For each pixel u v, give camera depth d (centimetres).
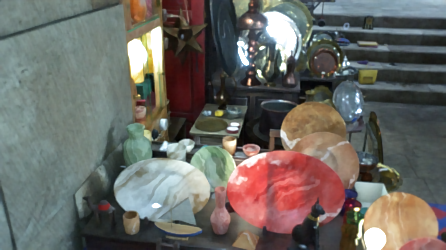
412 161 383.1
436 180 351.5
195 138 265.6
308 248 122.1
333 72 432.3
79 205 140.7
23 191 108.5
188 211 127.8
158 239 122.1
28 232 112.2
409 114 494.0
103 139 155.2
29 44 107.4
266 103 283.0
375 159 283.5
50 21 119.9
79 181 139.3
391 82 550.0
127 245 131.7
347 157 146.8
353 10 653.9
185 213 128.7
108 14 152.6
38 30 111.5
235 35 333.7
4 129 99.7
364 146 345.5
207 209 144.7
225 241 128.8
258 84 306.7
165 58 301.6
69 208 134.2
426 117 485.5
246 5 455.4
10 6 101.1
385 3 746.5
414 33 583.7
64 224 131.4
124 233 132.1
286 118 160.3
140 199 139.2
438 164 378.1
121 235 131.1
